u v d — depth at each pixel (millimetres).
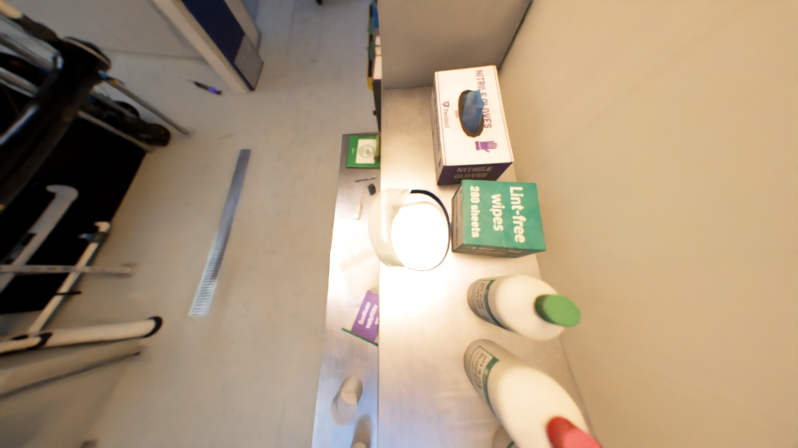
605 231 262
